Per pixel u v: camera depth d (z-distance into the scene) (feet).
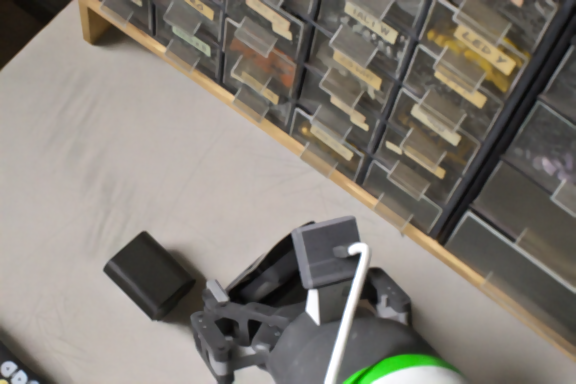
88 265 2.829
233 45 2.510
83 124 3.000
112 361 2.721
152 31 2.736
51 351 2.733
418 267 2.819
